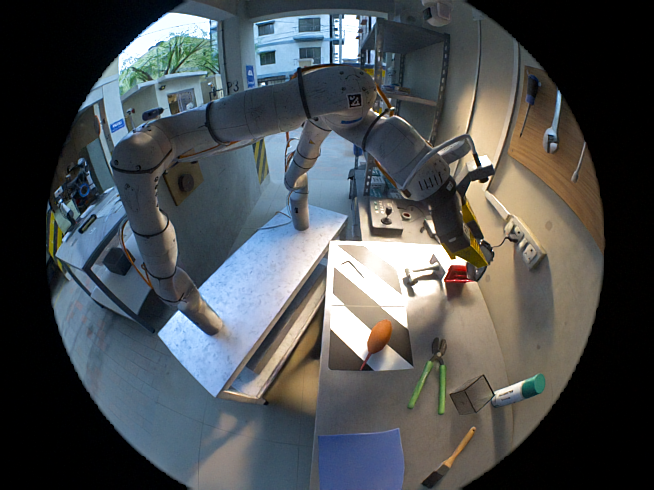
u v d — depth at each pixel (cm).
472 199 70.4
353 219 210.3
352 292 63.7
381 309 58.8
